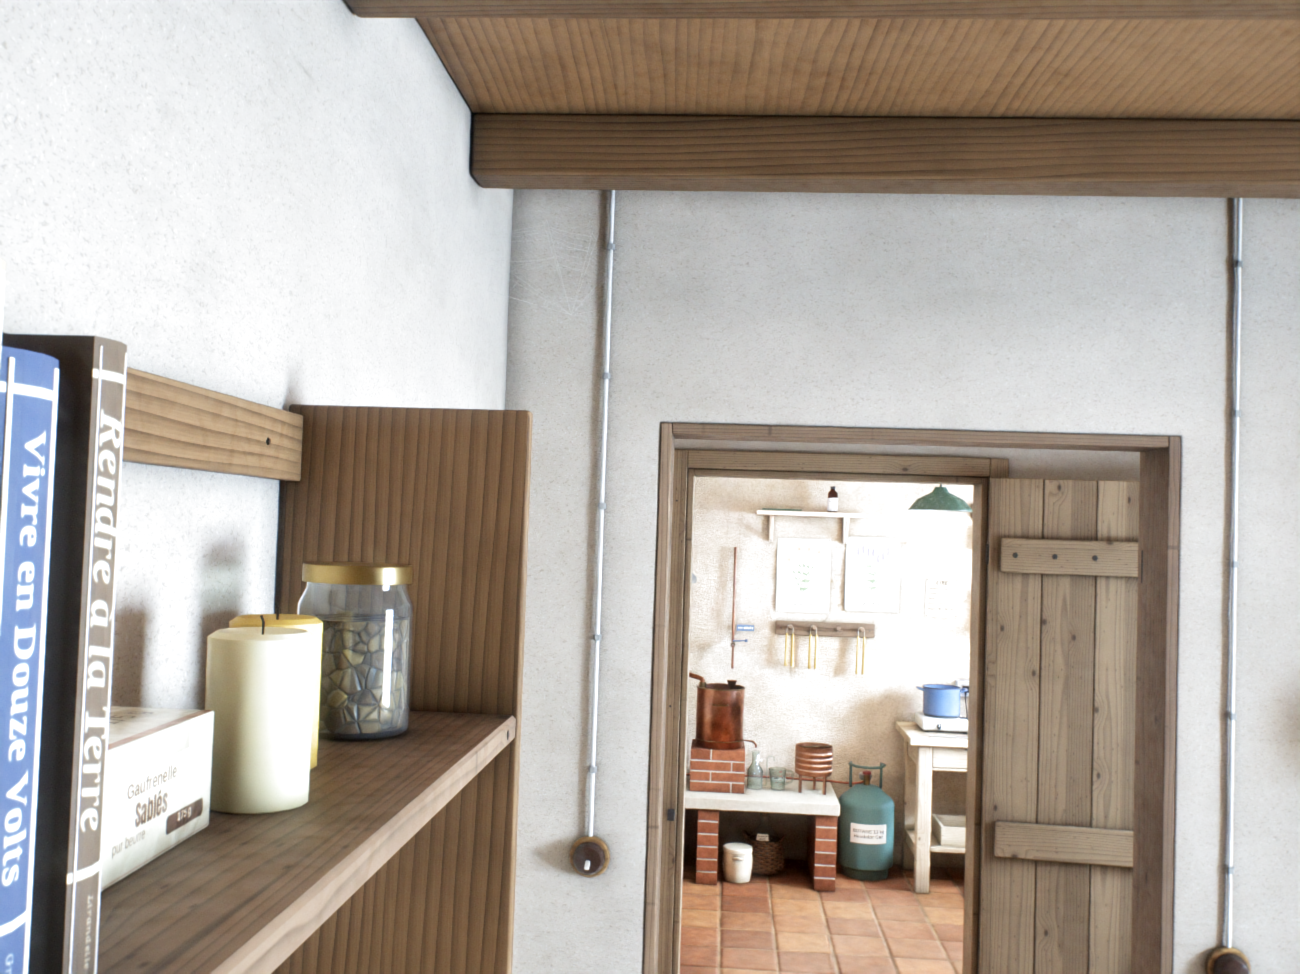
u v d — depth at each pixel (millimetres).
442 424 1060
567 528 2116
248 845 600
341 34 1199
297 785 680
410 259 1479
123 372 417
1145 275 2062
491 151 1786
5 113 652
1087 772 3394
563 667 2107
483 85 1681
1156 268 2061
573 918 2088
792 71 1593
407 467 1060
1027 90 1633
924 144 1741
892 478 3560
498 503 1053
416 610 1055
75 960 398
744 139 1760
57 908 394
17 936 358
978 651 3523
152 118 818
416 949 1043
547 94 1708
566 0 1175
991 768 3440
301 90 1094
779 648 6758
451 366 1717
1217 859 2014
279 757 670
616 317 2124
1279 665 2020
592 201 2136
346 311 1241
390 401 1413
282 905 509
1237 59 1506
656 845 2081
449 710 1049
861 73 1592
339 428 1066
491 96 1724
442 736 926
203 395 864
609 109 1761
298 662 679
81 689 398
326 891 548
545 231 2139
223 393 900
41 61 685
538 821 2099
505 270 2101
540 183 1824
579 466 2119
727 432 2101
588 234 2134
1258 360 2042
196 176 887
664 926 3544
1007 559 3438
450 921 1042
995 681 3449
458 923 1041
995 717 3444
